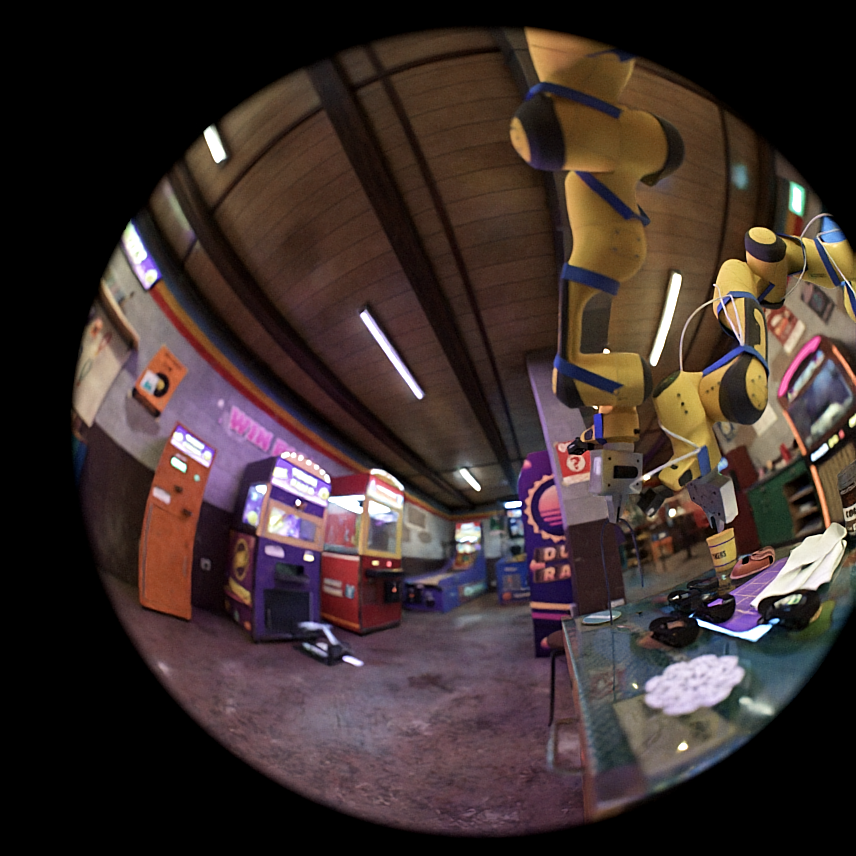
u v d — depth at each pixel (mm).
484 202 1050
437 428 3330
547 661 1088
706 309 1570
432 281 1437
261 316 1300
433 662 1176
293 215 796
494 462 4443
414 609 3203
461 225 1193
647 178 125
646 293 1596
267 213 670
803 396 772
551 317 1908
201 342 1034
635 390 320
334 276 1352
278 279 1191
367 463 3816
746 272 184
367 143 480
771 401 1322
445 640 1722
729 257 968
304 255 1113
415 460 3908
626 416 388
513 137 111
